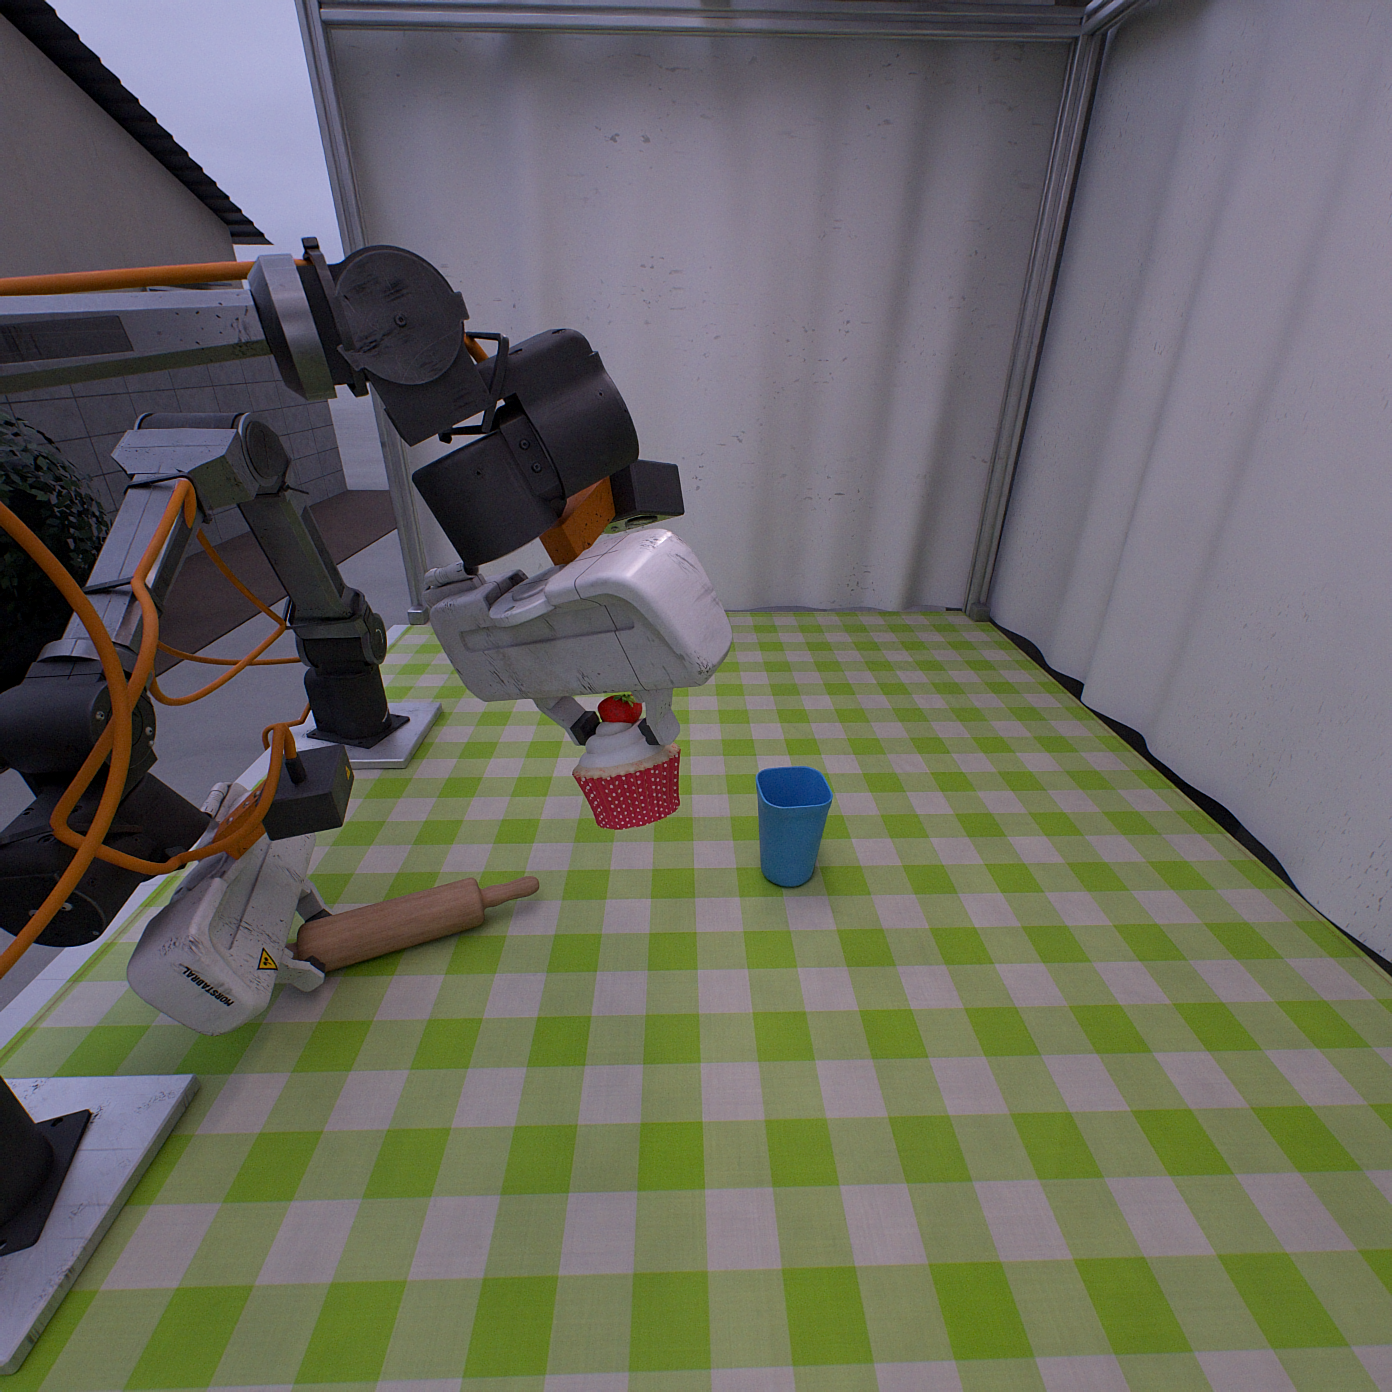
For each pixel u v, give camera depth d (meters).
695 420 1.168
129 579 0.446
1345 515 0.614
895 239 1.056
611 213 1.034
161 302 0.262
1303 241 0.664
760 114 0.983
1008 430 1.145
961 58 0.971
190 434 0.532
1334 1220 0.399
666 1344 0.348
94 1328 0.352
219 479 0.528
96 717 0.398
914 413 1.174
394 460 1.144
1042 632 1.146
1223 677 0.743
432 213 1.026
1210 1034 0.507
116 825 0.416
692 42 0.954
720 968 0.559
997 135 1.001
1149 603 0.866
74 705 0.395
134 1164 0.411
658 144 1.000
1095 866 0.672
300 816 0.463
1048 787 0.792
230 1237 0.389
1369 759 0.577
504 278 1.072
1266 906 0.625
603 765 0.411
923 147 1.012
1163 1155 0.431
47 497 2.682
